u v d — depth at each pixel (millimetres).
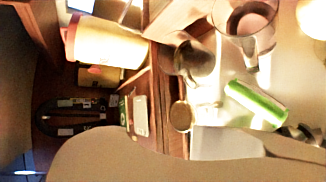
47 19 284
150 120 414
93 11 401
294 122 147
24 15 174
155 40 362
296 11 124
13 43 292
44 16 255
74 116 702
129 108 596
